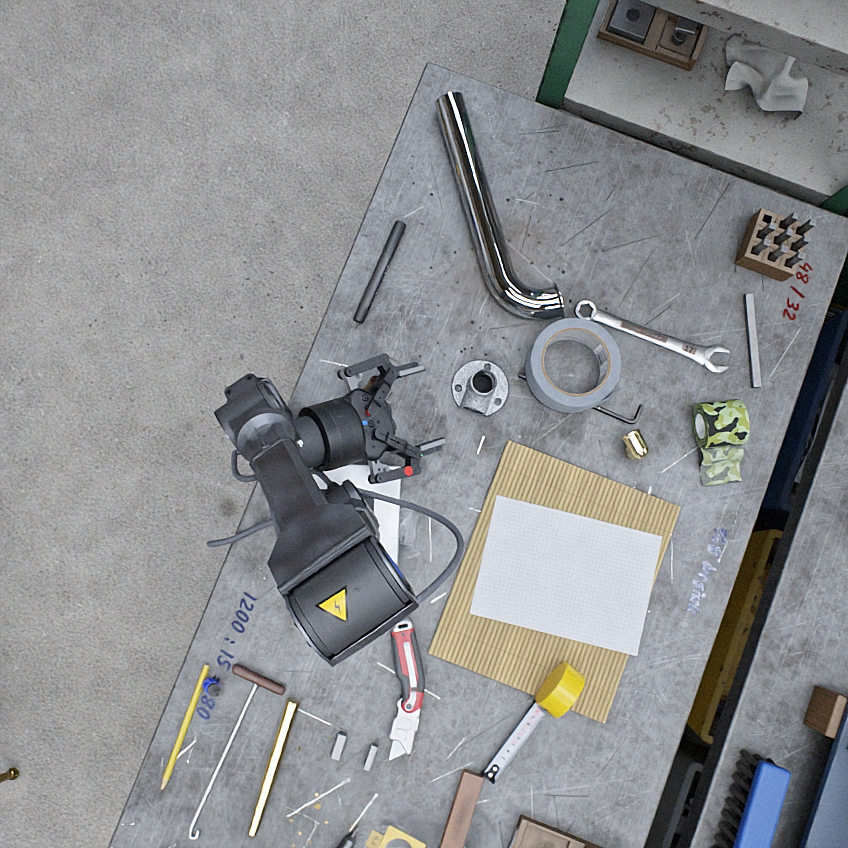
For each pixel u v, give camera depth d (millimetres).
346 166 2020
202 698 1064
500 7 2064
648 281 1123
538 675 1064
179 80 2041
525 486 1089
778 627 1076
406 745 1046
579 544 1081
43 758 1875
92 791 1868
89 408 1957
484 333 1115
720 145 1174
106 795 1867
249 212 2007
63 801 1866
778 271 1096
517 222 1131
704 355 1106
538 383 1057
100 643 1902
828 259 1127
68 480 1939
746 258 1095
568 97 1181
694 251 1127
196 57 2047
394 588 642
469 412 1104
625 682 1068
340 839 1047
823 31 896
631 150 1142
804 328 1117
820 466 1098
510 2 2065
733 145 1174
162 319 1980
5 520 1929
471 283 1122
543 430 1101
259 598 1077
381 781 1055
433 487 1093
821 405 1643
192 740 1059
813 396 1468
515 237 1128
